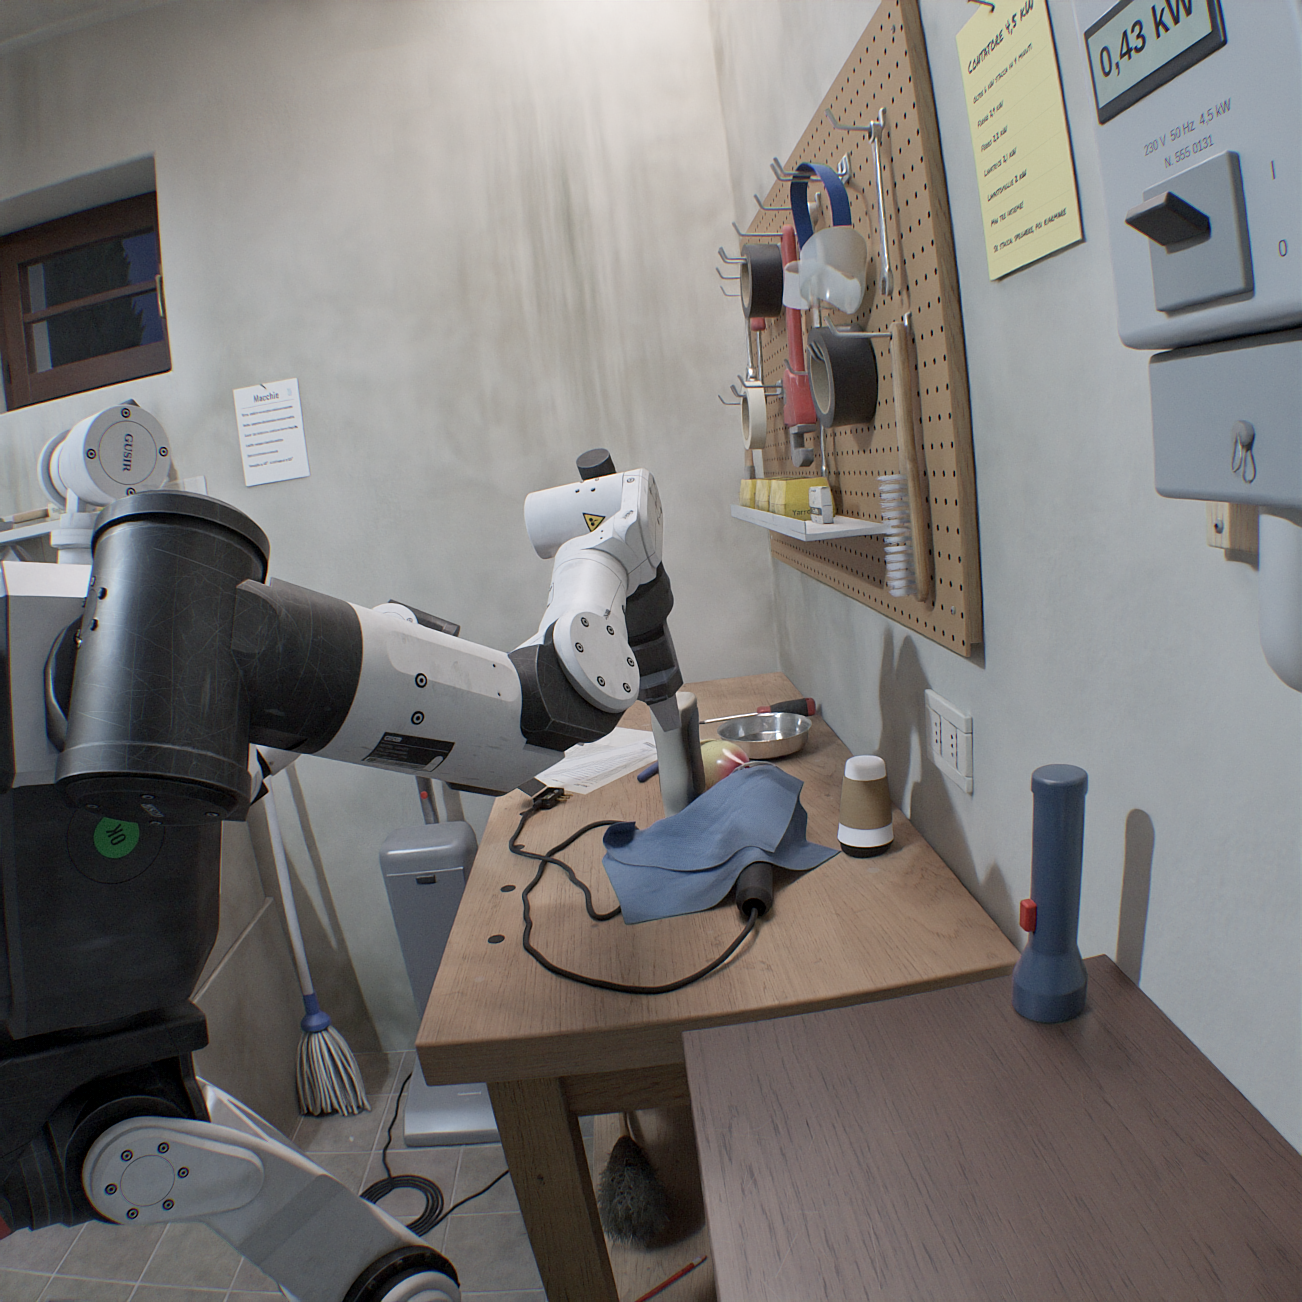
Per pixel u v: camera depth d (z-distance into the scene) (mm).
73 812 454
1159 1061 470
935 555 828
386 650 471
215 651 388
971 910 840
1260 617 333
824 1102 494
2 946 436
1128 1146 409
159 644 368
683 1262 1125
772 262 1245
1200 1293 306
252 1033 1708
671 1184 1289
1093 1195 382
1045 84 496
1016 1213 383
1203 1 247
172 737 359
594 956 846
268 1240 607
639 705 1763
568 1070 734
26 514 1657
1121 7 295
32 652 426
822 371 1005
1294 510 307
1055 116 495
